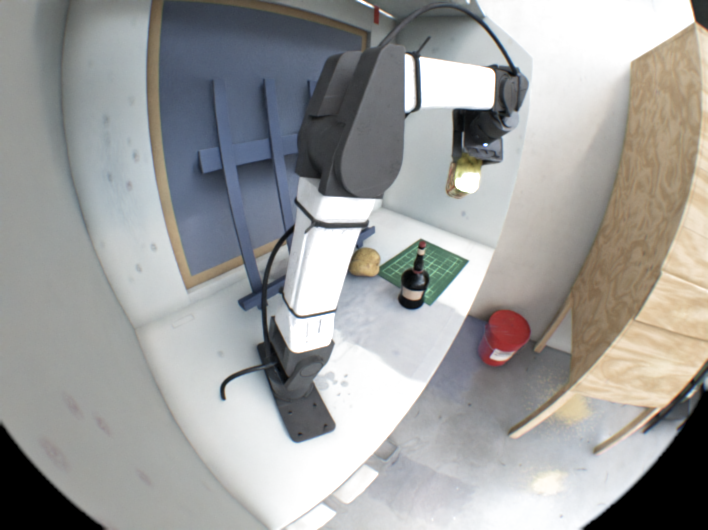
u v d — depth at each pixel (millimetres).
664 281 249
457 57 673
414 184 889
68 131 222
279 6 456
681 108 216
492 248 739
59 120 189
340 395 323
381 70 177
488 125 369
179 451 135
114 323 232
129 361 204
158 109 348
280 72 518
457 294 553
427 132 810
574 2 674
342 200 214
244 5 398
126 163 316
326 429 257
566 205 1002
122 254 333
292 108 574
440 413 876
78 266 175
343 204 216
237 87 454
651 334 259
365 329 462
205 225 479
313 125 236
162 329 384
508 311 1210
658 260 292
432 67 229
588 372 422
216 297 502
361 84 183
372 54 179
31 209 88
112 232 314
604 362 382
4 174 52
